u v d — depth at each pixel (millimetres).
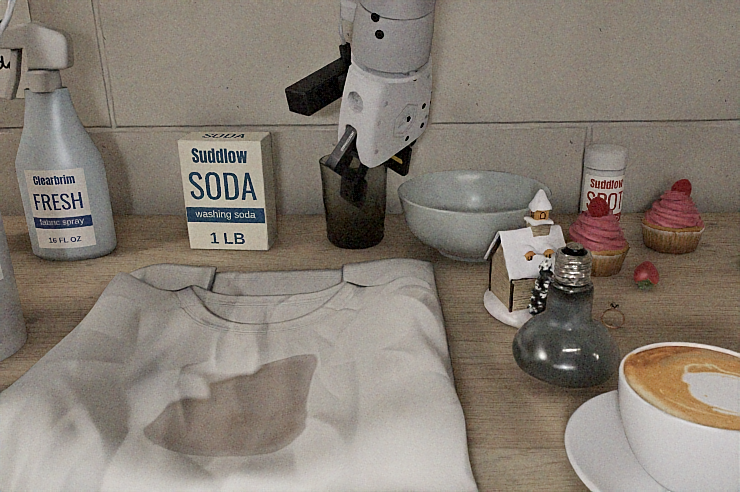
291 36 849
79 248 780
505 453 455
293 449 418
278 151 901
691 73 843
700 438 366
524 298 618
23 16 854
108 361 505
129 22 852
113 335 535
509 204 829
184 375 517
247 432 450
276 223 835
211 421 463
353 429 413
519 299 618
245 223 793
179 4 841
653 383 407
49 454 390
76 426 411
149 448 412
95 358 498
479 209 846
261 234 795
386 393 451
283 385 502
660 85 850
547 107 865
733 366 423
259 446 433
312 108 695
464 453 400
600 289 687
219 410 475
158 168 917
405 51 619
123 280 622
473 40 841
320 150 898
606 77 849
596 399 478
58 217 764
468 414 496
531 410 499
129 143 906
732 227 845
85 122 899
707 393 396
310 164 905
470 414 496
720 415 377
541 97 861
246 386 502
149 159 913
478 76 856
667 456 383
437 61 851
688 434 369
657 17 822
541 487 424
